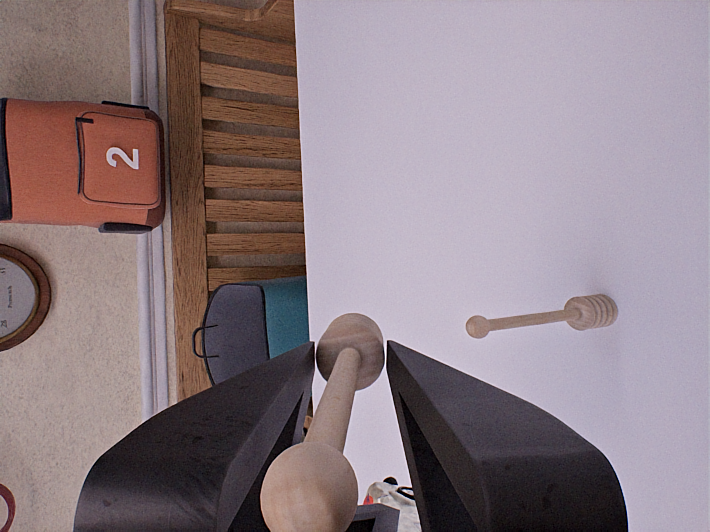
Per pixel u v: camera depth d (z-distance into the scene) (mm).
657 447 277
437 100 438
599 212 304
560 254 330
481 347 397
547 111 336
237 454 73
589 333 312
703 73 252
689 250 260
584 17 310
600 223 304
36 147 915
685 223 261
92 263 1134
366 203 550
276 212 1306
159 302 1192
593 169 307
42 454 1072
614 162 295
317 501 56
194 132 1202
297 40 708
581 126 314
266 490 58
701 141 254
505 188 371
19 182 898
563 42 324
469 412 87
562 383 331
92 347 1127
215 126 1287
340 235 607
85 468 1111
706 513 256
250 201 1271
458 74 413
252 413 87
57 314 1096
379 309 532
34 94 1090
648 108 277
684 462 265
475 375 404
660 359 274
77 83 1132
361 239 562
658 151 273
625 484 294
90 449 1118
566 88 322
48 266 1091
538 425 80
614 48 293
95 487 66
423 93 455
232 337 1111
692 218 258
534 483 67
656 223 274
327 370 140
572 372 324
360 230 564
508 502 66
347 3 576
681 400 265
